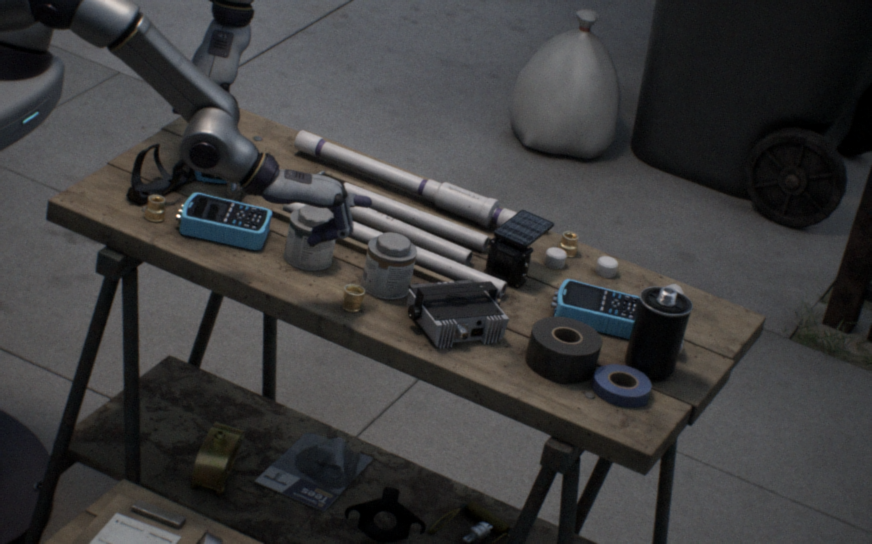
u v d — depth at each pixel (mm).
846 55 5399
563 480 3300
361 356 4718
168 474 3774
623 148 5804
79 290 4743
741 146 5598
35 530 3820
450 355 3324
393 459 3930
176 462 3808
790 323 5168
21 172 5133
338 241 3549
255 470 3828
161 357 4579
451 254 3553
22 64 3711
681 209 5565
